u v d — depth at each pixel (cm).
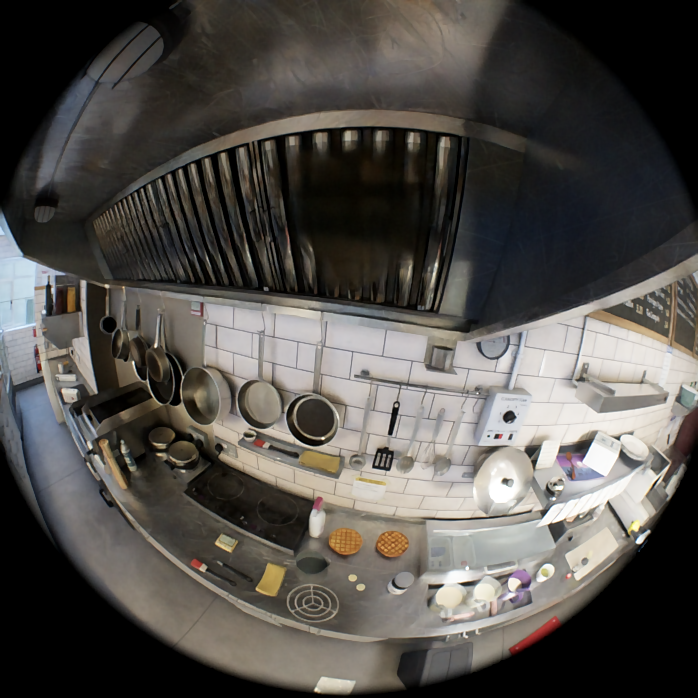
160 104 20.8
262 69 20.7
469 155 34.9
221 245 66.2
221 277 75.8
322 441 75.9
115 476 53.0
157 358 85.3
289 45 15.7
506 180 35.4
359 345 77.5
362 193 47.1
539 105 16.3
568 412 61.5
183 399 85.1
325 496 90.5
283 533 66.7
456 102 25.6
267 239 61.8
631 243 9.0
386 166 41.6
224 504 73.4
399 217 48.9
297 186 49.0
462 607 30.7
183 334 96.3
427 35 11.8
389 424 73.8
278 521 72.6
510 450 59.8
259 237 61.4
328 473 76.3
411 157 38.9
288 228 58.6
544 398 64.3
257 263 68.4
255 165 47.0
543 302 29.0
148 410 94.0
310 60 19.8
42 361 88.4
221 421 98.0
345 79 24.9
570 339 59.5
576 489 38.1
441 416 69.0
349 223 53.0
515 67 11.2
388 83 24.9
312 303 78.8
